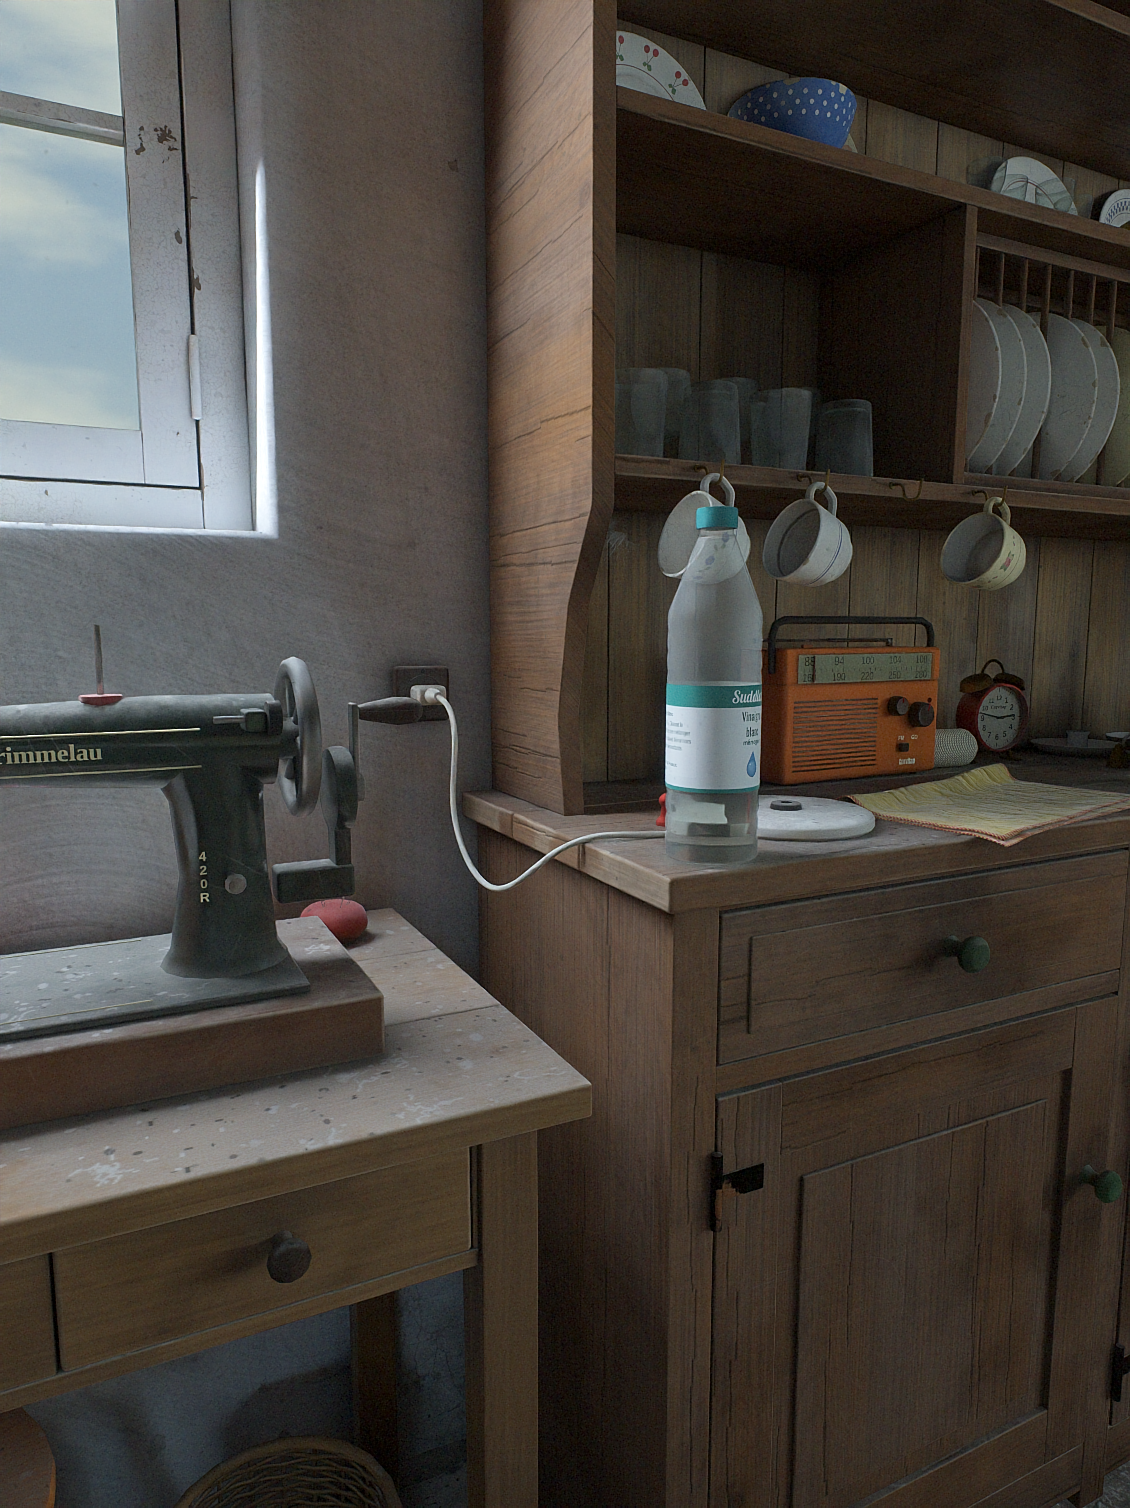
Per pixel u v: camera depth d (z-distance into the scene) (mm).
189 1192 571
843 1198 911
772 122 1021
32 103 1000
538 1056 733
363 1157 618
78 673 971
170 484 1097
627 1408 910
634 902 841
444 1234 686
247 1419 1141
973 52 1189
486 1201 696
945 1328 1000
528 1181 710
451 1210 687
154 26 1038
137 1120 638
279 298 1013
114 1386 1068
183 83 1055
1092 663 1629
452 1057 731
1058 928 997
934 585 1448
